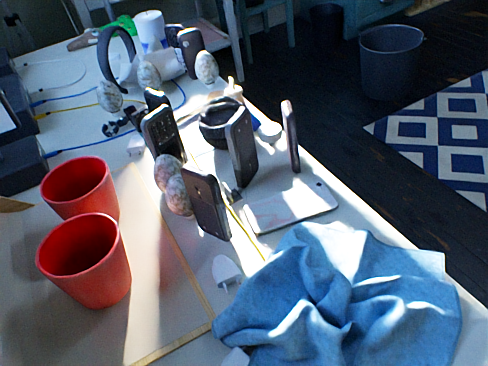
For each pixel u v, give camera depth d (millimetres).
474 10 2691
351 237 584
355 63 2445
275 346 484
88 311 575
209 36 2448
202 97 960
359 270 539
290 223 631
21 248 680
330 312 496
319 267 511
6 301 588
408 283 515
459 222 1499
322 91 2282
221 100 783
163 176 667
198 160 790
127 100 1004
